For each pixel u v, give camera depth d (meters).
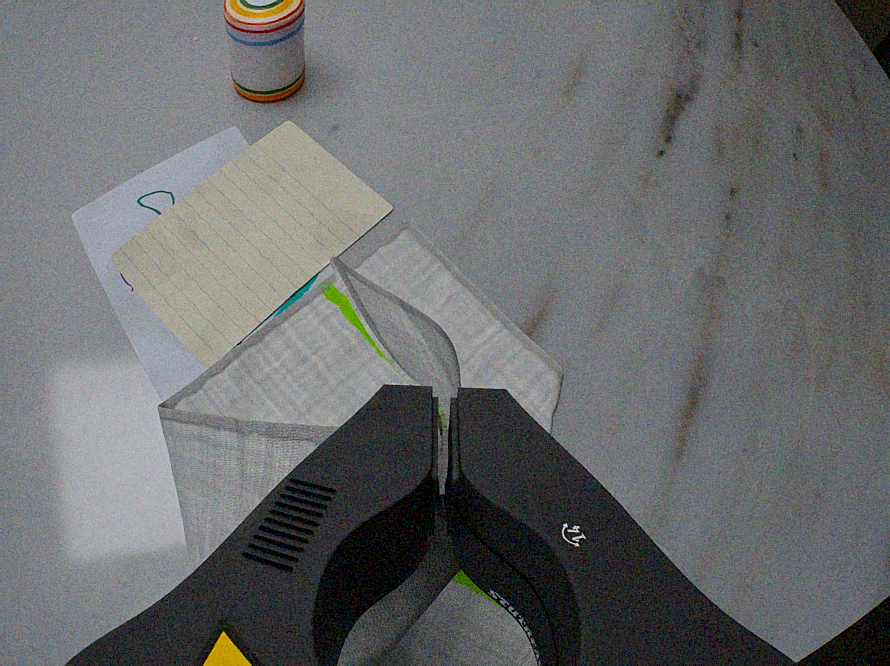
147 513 0.219
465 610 0.224
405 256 0.276
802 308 0.313
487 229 0.290
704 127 0.347
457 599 0.226
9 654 0.181
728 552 0.256
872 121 0.406
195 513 0.192
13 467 0.211
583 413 0.267
